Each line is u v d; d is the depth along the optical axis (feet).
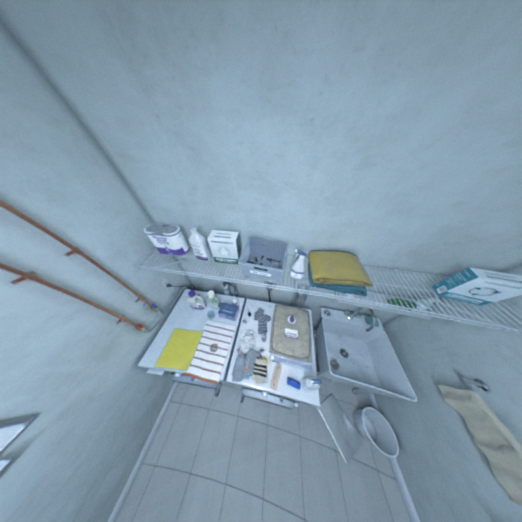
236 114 2.147
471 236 2.884
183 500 4.894
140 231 3.620
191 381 4.411
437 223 2.782
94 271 2.917
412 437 4.683
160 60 2.005
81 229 2.688
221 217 3.417
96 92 2.354
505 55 1.738
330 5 1.619
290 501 4.864
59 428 3.062
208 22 1.776
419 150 2.152
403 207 2.656
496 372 3.316
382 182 2.434
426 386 4.302
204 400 5.973
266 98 2.001
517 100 1.895
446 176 2.319
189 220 3.649
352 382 4.372
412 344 4.630
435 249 3.144
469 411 3.414
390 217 2.801
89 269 2.849
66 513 3.642
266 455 5.245
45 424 2.885
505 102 1.900
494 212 2.593
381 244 3.232
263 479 5.023
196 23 1.796
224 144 2.406
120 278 3.346
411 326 4.681
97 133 2.702
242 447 5.327
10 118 2.167
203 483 5.006
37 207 2.314
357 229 3.065
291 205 2.922
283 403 4.206
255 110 2.087
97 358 3.265
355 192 2.582
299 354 4.017
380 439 5.413
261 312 4.919
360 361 5.321
